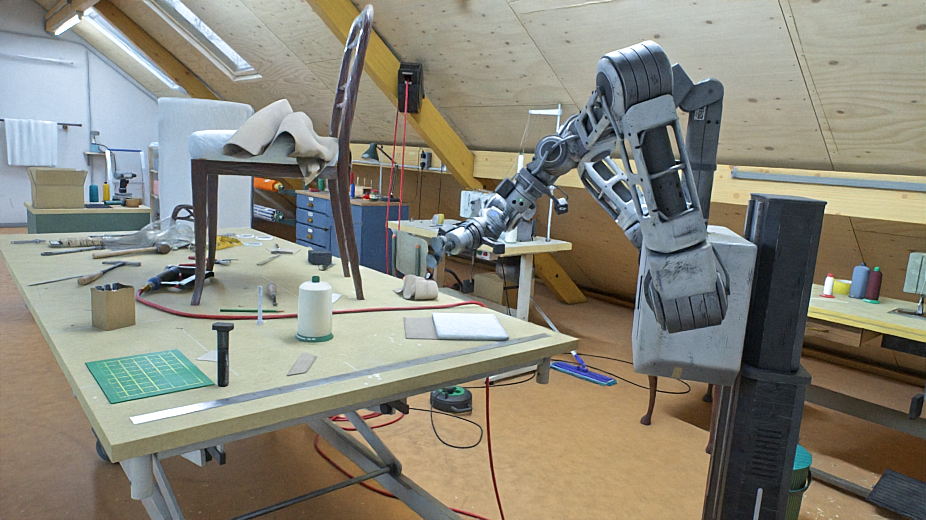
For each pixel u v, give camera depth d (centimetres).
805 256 109.3
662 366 113.3
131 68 797.3
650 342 113.1
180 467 241.8
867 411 253.7
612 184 149.4
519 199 121.4
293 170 177.4
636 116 90.4
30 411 281.1
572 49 302.1
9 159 757.0
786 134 275.5
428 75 400.6
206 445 108.2
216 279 206.7
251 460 250.5
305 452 259.7
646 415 309.3
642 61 88.9
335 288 204.7
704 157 117.5
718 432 130.9
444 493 235.3
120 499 218.3
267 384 120.5
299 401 113.5
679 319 97.4
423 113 418.3
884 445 302.7
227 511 215.2
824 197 277.5
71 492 220.6
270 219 585.1
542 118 372.6
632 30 269.7
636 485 250.1
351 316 172.3
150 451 97.3
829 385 384.5
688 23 249.9
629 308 555.2
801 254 109.5
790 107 260.3
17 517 204.6
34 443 253.0
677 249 93.9
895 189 256.8
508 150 433.9
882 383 394.7
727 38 246.1
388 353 143.2
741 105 274.5
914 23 200.6
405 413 183.6
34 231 407.3
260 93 611.3
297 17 426.8
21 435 258.8
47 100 781.5
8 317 415.7
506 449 273.7
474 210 377.4
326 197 521.0
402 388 128.2
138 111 849.6
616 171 150.5
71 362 125.3
